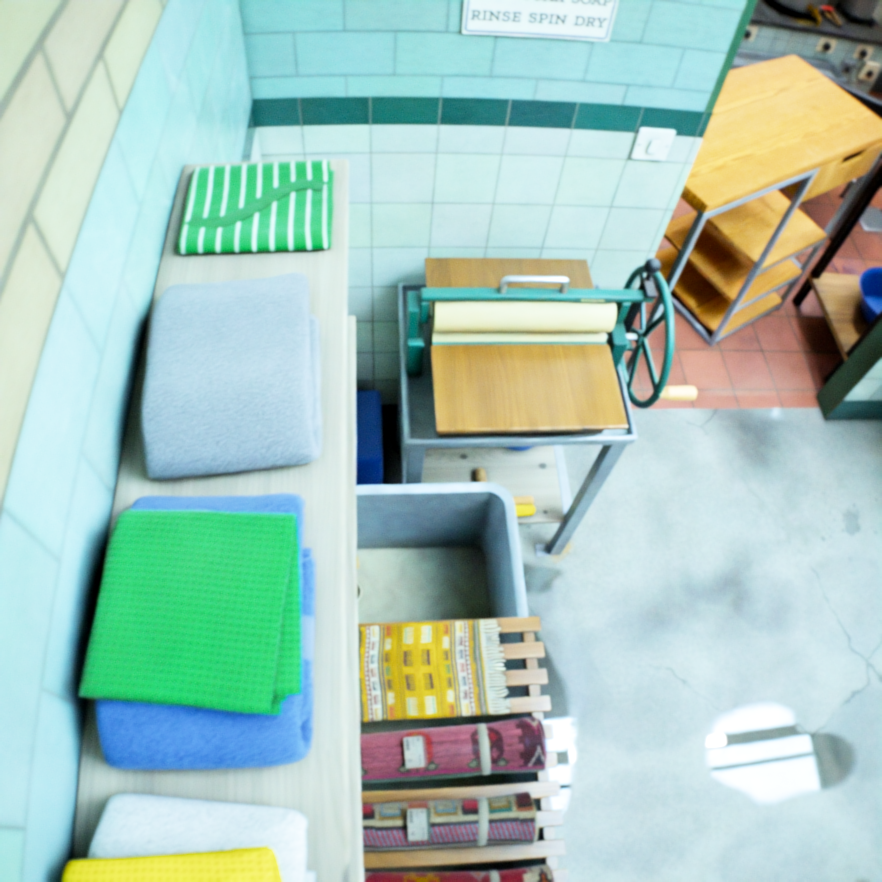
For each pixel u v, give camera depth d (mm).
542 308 1578
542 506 2169
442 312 1564
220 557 542
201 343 667
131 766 498
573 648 2198
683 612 2270
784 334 2908
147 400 627
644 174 1613
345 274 785
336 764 530
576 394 1587
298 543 554
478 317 1573
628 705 2111
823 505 2493
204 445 622
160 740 492
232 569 538
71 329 547
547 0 1226
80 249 561
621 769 2011
